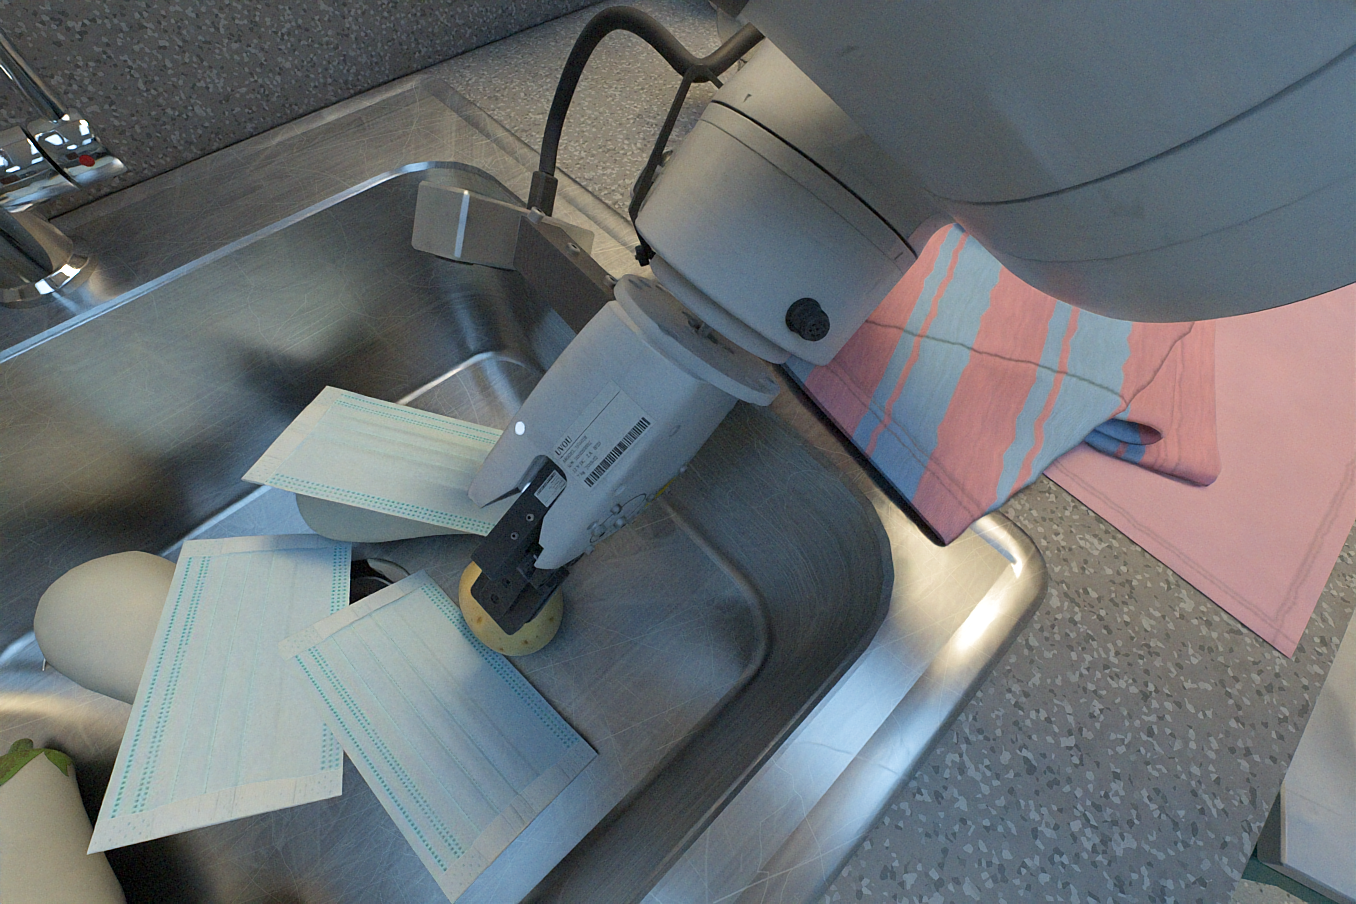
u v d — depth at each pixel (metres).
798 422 0.248
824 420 0.248
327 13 0.344
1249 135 0.068
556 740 0.315
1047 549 0.221
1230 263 0.085
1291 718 0.189
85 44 0.283
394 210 0.355
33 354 0.273
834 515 0.252
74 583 0.302
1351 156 0.068
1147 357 0.238
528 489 0.200
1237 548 0.220
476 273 0.414
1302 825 0.278
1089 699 0.192
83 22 0.277
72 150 0.258
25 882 0.244
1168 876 0.166
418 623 0.351
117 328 0.291
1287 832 0.277
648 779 0.322
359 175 0.337
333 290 0.361
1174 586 0.213
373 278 0.375
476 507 0.340
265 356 0.357
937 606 0.207
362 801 0.315
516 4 0.419
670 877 0.165
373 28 0.367
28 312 0.279
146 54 0.301
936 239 0.299
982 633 0.200
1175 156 0.073
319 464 0.329
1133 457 0.237
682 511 0.400
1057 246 0.097
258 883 0.295
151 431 0.336
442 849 0.257
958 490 0.224
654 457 0.190
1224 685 0.194
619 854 0.227
